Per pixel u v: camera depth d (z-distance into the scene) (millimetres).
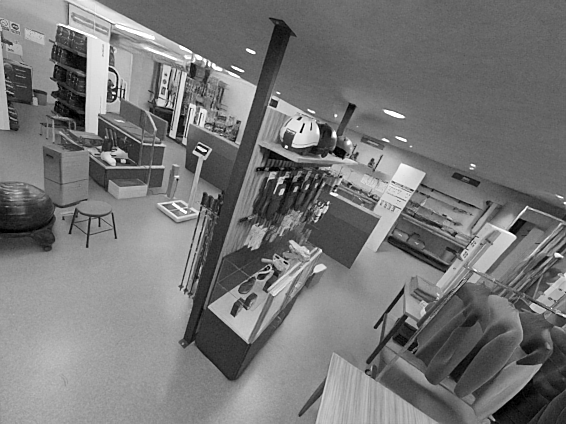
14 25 5459
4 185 2075
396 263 5284
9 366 1488
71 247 2481
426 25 686
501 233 3747
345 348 2586
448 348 1557
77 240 2595
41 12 5689
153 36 5631
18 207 2063
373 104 2098
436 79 1033
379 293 3873
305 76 2065
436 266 5875
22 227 2132
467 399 2144
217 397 1741
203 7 1316
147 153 3983
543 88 769
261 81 1223
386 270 4765
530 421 1385
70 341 1725
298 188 1757
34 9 5582
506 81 818
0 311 1736
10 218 2042
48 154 2709
